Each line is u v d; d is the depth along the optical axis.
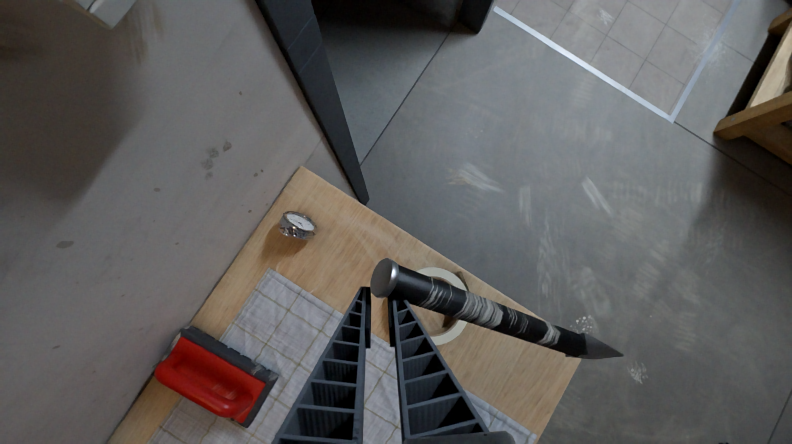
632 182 1.427
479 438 0.087
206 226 0.368
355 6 1.435
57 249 0.219
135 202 0.256
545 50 1.465
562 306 1.356
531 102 1.437
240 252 0.481
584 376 1.333
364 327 0.136
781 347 1.391
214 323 0.469
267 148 0.390
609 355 0.235
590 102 1.452
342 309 0.481
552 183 1.406
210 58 0.242
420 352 0.131
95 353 0.319
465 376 0.482
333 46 1.411
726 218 1.435
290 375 0.466
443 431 0.091
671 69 1.490
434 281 0.163
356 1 1.437
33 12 0.143
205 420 0.454
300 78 0.356
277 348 0.469
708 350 1.372
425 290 0.156
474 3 1.317
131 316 0.338
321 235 0.490
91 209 0.225
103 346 0.324
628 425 1.324
